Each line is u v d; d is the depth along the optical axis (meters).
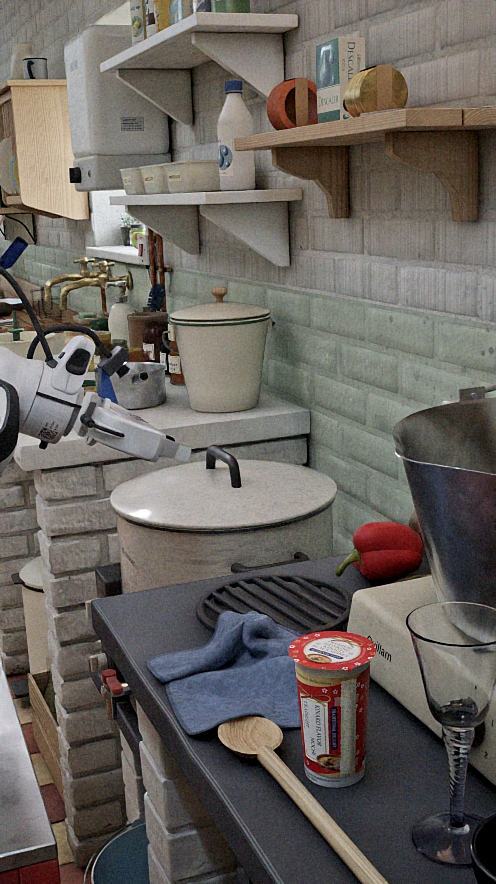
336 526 1.996
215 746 0.888
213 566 1.468
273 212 1.996
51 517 1.888
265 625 1.023
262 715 0.902
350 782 0.820
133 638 1.111
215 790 0.828
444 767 0.841
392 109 1.302
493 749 0.789
